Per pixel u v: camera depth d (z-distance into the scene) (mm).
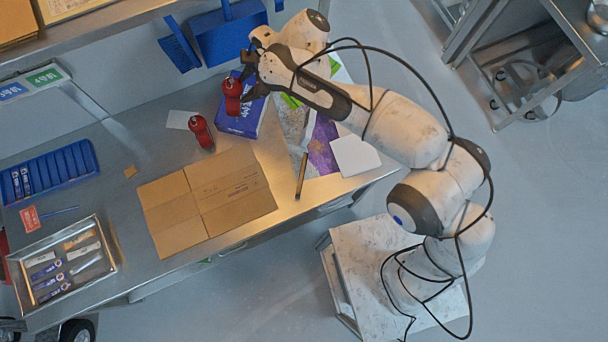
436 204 574
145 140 1250
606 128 2161
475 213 609
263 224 1170
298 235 1955
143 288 1678
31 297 1090
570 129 2156
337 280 1746
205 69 1269
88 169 1213
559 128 2157
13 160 1224
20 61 639
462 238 604
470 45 2021
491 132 2144
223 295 1862
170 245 1140
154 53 1088
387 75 2248
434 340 1809
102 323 1815
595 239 1964
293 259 1918
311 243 1944
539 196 2032
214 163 1220
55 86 1033
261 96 908
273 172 1221
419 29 2352
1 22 633
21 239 1147
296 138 1255
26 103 1042
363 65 2267
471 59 2069
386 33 2339
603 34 1391
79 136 1252
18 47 636
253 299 1858
